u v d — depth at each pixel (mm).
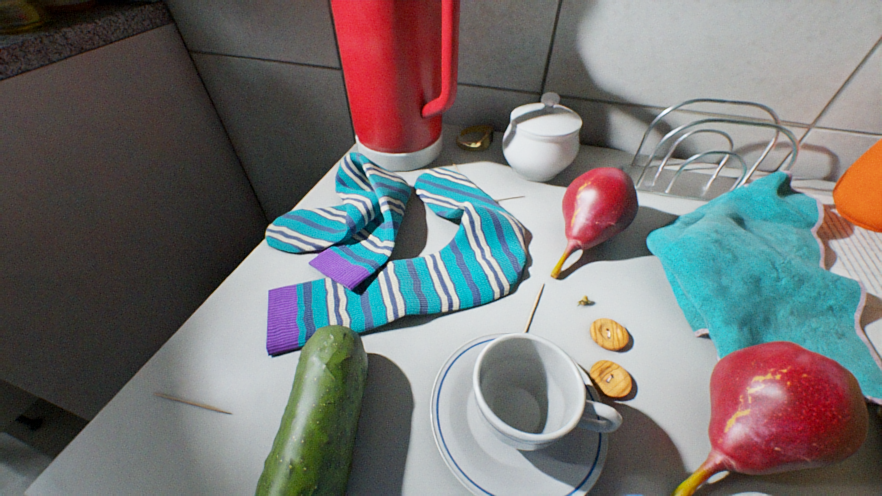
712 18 370
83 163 516
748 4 354
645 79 426
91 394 600
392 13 329
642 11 384
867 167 347
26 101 446
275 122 668
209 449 236
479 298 309
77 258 536
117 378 636
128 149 567
